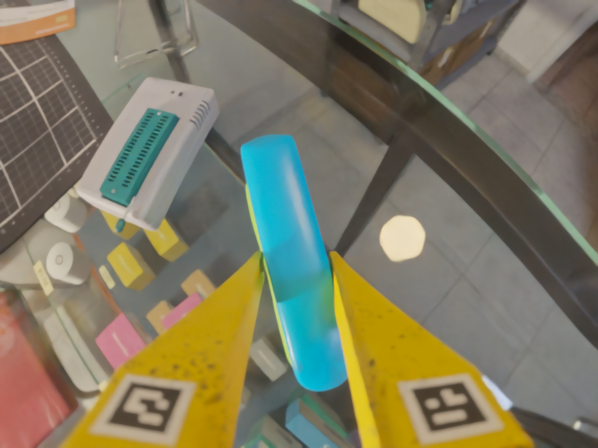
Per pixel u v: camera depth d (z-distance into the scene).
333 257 0.141
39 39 0.234
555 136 1.435
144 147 0.166
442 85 1.327
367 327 0.079
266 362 0.600
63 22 0.242
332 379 0.126
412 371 0.060
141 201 0.160
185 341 0.069
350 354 0.087
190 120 0.180
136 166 0.163
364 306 0.091
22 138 0.196
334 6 0.925
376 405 0.056
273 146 0.137
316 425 0.344
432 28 0.726
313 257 0.128
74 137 0.198
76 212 0.455
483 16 0.995
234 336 0.077
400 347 0.069
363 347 0.073
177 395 0.051
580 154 1.412
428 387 0.054
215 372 0.060
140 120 0.171
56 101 0.209
